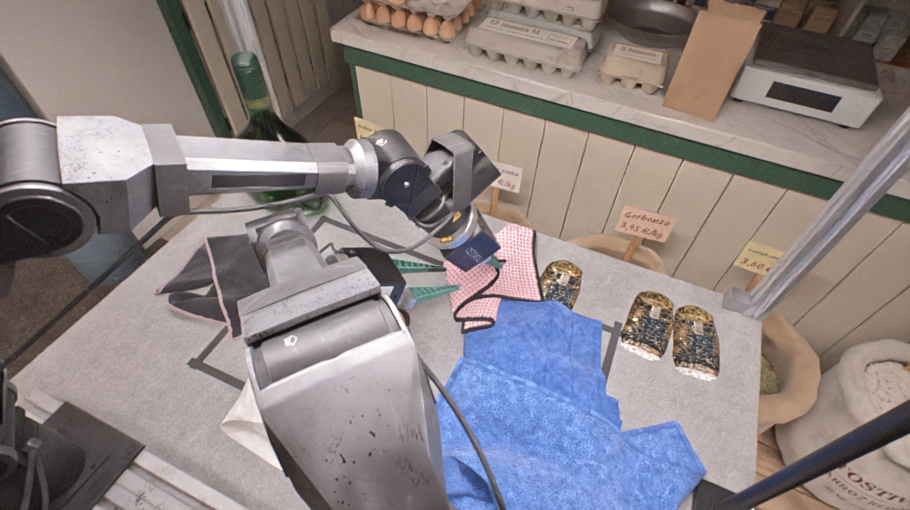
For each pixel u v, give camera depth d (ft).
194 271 2.513
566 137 4.253
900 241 3.622
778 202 3.832
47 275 6.162
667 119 3.591
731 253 4.350
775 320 4.146
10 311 5.802
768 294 2.289
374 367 0.792
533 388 1.997
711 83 3.397
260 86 2.249
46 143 1.041
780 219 3.918
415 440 0.774
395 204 1.550
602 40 4.346
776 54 3.544
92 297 5.967
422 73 4.356
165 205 1.138
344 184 1.408
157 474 1.759
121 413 2.032
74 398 2.067
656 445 2.000
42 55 4.653
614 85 3.853
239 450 1.949
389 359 0.802
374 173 1.423
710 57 3.286
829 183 3.487
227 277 2.440
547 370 2.069
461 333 2.278
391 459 0.757
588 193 4.575
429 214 1.691
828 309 4.320
